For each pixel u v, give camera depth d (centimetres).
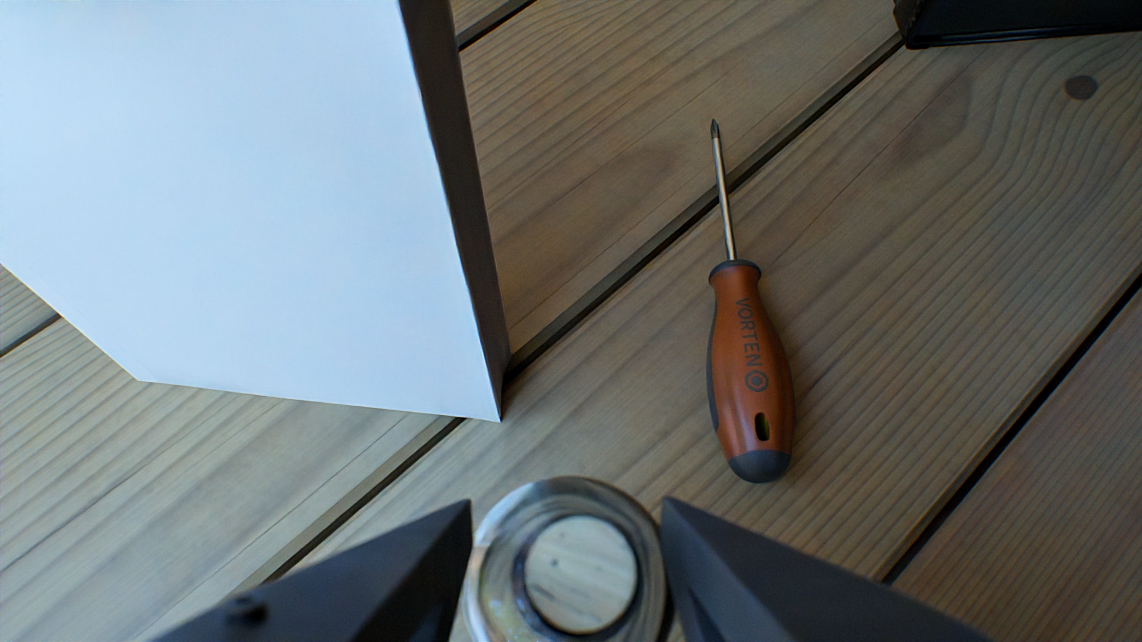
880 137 33.2
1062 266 30.2
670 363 28.6
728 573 10.2
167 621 24.8
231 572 25.4
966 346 28.8
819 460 26.9
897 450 27.0
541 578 11.3
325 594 9.4
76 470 27.0
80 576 25.4
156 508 26.4
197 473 26.9
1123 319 29.3
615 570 11.4
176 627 8.4
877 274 30.2
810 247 30.8
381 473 27.0
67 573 25.5
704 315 29.5
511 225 31.4
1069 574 25.1
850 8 36.7
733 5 36.8
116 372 28.7
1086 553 25.4
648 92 34.5
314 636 8.3
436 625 11.9
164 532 26.0
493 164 32.8
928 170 32.4
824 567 10.2
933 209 31.5
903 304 29.6
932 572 25.2
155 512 26.3
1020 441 27.2
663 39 35.9
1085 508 26.0
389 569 10.4
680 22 36.4
